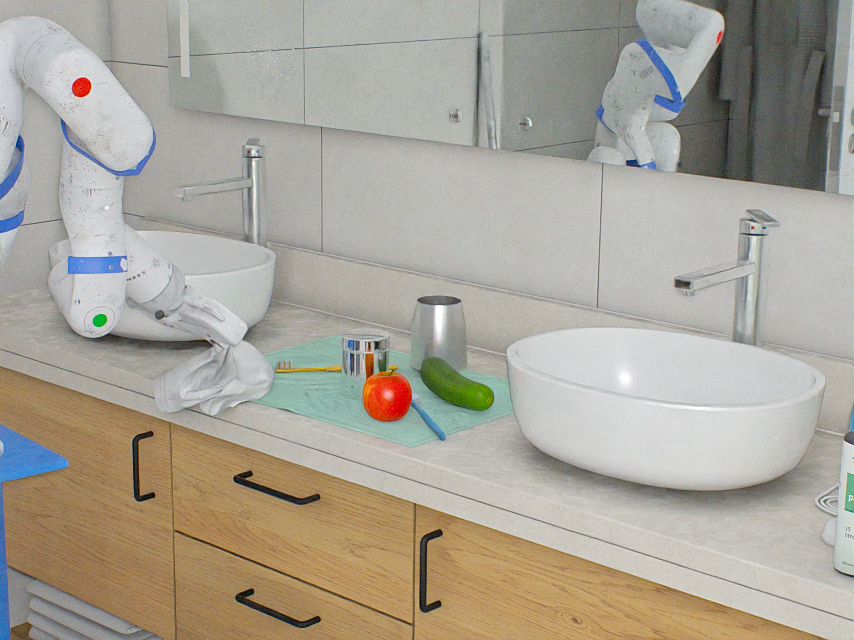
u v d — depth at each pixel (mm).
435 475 2024
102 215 2122
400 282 2675
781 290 2212
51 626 2923
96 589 2630
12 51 2001
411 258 2677
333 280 2783
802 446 1921
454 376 2262
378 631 2182
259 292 2582
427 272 2658
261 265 2572
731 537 1795
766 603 1720
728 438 1849
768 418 1852
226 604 2401
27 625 3048
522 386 1999
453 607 2077
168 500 2455
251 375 2337
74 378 2528
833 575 1692
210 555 2407
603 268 2412
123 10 3082
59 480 2650
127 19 3078
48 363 2570
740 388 2116
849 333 2153
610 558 1855
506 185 2512
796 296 2198
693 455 1860
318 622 2264
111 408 2515
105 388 2476
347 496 2178
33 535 2733
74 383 2530
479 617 2048
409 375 2416
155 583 2515
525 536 1939
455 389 2243
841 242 2138
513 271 2532
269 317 2772
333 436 2141
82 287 2118
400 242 2688
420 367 2395
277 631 2330
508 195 2513
